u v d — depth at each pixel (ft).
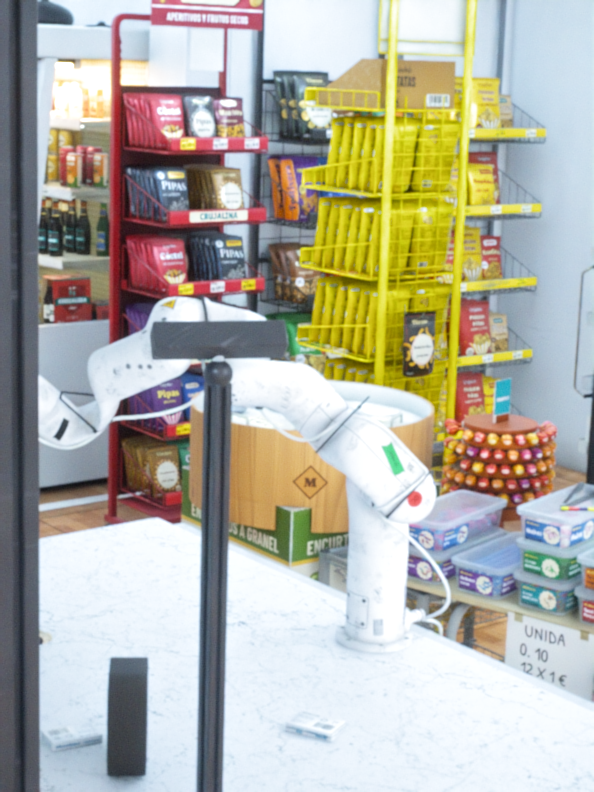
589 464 11.432
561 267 22.881
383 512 7.788
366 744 7.012
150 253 18.360
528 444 11.706
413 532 10.898
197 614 8.581
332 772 6.725
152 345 4.671
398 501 7.744
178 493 18.657
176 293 18.111
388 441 7.665
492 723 7.279
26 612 4.323
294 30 20.783
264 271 21.219
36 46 4.026
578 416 22.914
